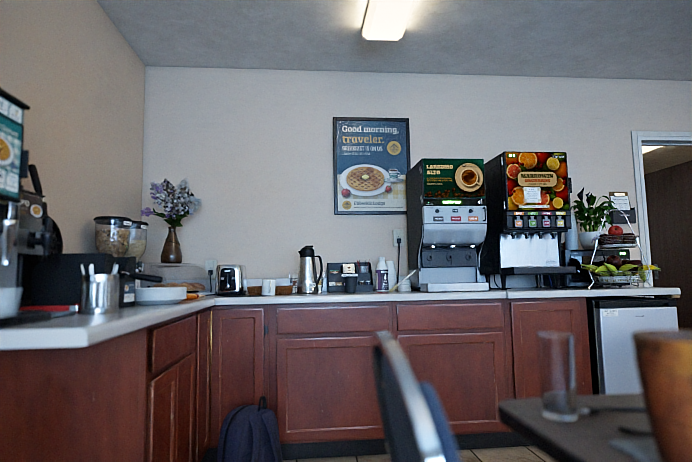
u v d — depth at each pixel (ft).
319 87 10.662
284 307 8.273
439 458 1.732
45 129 6.268
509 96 11.111
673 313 8.872
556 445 2.283
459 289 8.778
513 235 9.227
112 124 8.486
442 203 8.912
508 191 9.065
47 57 6.332
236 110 10.416
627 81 11.466
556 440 2.322
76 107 7.136
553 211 9.122
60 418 4.765
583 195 11.048
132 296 5.858
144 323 4.452
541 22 8.802
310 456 8.259
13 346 3.221
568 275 9.684
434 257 9.289
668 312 8.863
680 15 8.647
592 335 8.962
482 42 9.523
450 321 8.481
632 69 10.926
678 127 11.480
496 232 9.502
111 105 8.449
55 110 6.526
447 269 9.405
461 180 8.999
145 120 10.192
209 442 7.831
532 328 8.647
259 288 8.875
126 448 4.800
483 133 10.951
